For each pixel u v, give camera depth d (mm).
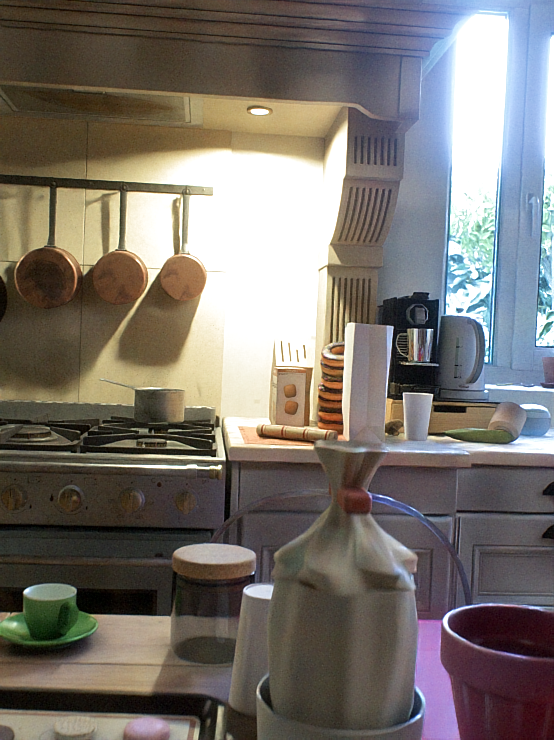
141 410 2156
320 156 2497
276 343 2331
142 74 1857
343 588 437
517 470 1921
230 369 2497
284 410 2060
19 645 970
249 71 1877
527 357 2855
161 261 2448
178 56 1862
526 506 1926
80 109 2261
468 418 2195
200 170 2448
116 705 804
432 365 2174
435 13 1824
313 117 2280
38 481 1758
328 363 2090
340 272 2344
